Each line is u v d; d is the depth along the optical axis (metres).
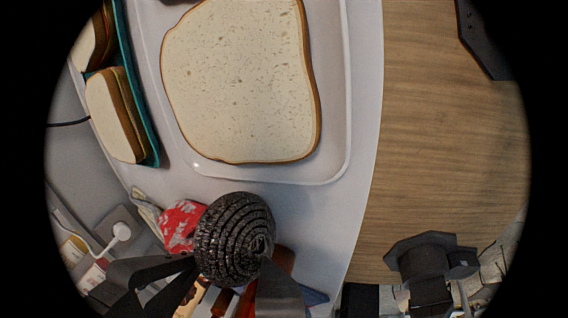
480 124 0.165
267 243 0.131
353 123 0.091
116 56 0.104
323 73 0.077
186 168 0.159
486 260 1.134
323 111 0.088
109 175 0.245
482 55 0.117
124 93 0.110
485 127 0.163
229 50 0.072
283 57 0.069
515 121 0.134
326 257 0.173
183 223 0.147
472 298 0.920
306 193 0.129
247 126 0.094
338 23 0.057
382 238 0.351
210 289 0.440
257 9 0.059
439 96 0.175
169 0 0.070
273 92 0.079
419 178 0.248
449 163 0.215
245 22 0.063
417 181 0.252
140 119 0.131
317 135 0.085
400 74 0.181
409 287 0.291
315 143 0.088
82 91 0.163
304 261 0.191
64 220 0.210
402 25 0.147
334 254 0.166
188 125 0.107
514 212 0.197
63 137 0.153
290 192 0.133
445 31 0.129
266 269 0.090
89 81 0.098
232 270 0.097
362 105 0.084
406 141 0.225
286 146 0.093
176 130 0.120
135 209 0.302
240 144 0.102
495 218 0.224
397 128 0.220
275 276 0.078
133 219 0.283
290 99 0.079
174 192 0.198
